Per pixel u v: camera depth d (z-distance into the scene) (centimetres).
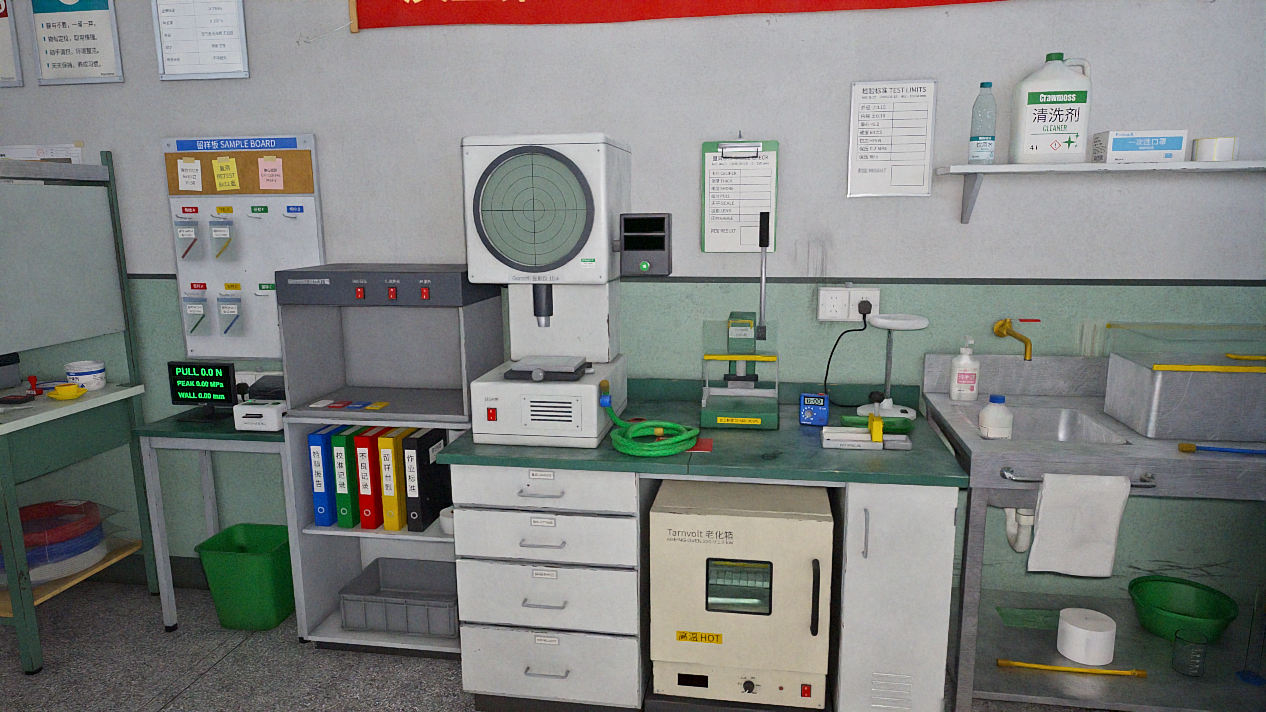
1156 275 228.9
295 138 260.4
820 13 230.1
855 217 239.1
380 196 261.8
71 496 304.0
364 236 265.3
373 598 253.6
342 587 275.1
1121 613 235.6
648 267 205.6
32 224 245.0
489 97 250.0
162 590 269.4
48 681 243.9
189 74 263.4
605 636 209.6
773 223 240.6
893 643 196.8
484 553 210.3
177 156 267.9
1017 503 197.0
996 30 223.7
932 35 226.5
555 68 245.1
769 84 236.0
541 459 198.9
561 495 200.9
